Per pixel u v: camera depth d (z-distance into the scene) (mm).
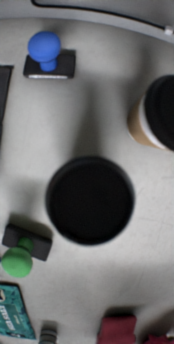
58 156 227
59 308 248
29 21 206
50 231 234
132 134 201
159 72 225
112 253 243
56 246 237
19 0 161
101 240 126
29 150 224
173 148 135
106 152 230
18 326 235
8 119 219
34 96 218
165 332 274
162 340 233
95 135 228
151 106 127
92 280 245
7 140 221
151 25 184
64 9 186
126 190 126
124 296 252
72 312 250
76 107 223
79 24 212
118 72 222
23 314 234
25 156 224
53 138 225
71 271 242
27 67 197
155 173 237
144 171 235
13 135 221
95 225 127
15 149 223
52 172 228
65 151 227
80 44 215
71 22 210
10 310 231
